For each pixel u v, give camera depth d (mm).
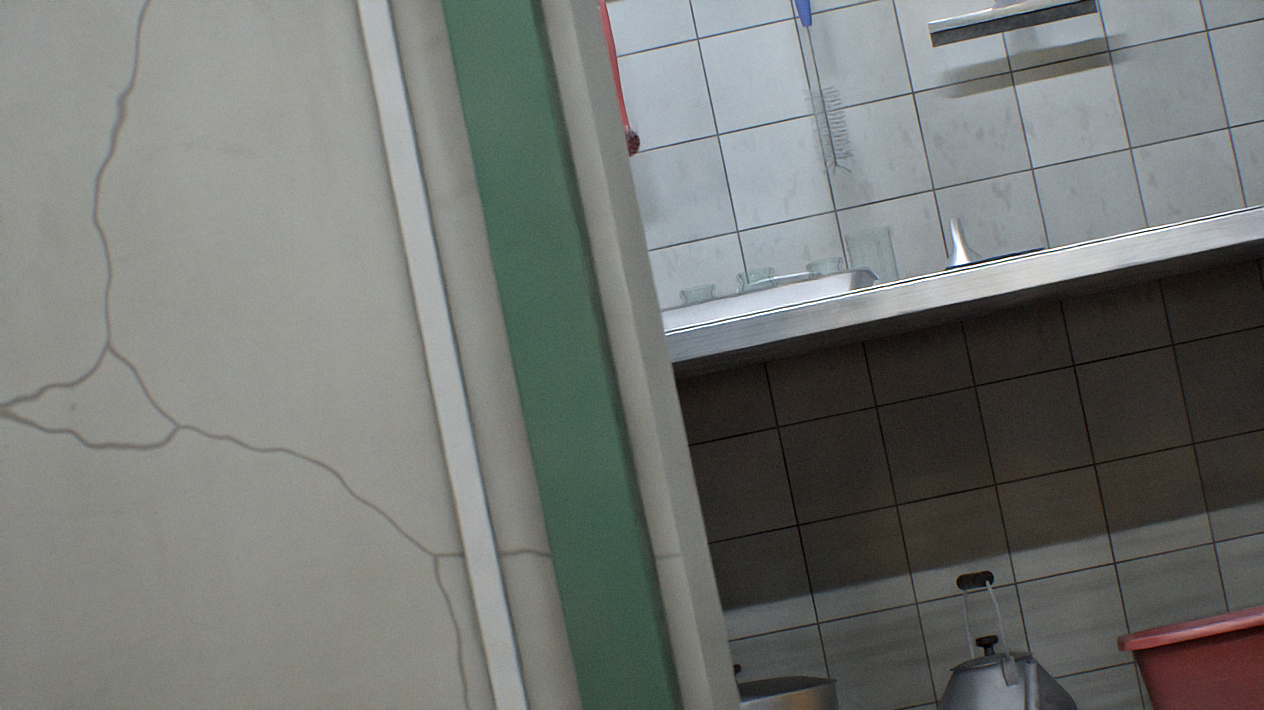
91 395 2296
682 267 5066
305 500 2272
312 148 2281
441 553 2257
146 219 2296
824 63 5047
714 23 5073
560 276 2206
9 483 2302
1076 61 4993
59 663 2292
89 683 2288
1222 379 4944
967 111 5014
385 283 2270
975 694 4643
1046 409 4980
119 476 2291
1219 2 4966
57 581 2295
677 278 5066
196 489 2283
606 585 2194
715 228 5061
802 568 5022
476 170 2217
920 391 5007
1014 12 4941
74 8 2309
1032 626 4970
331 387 2272
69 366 2299
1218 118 4960
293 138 2283
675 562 2234
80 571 2292
